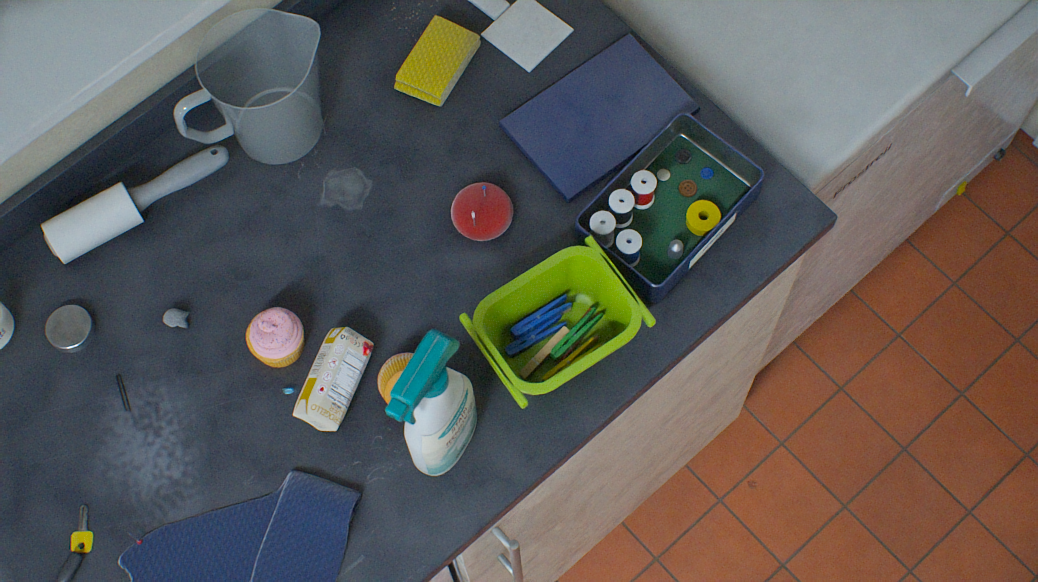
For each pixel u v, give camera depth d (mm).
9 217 1511
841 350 2433
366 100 1619
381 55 1643
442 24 1626
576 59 1635
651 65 1617
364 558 1400
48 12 1127
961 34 1698
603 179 1570
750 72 1681
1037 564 2272
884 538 2296
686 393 1789
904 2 1718
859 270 2352
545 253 1534
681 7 1722
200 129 1608
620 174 1517
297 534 1403
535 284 1453
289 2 1605
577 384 1472
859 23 1707
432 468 1399
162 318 1512
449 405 1311
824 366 2421
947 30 1700
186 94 1581
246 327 1506
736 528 2309
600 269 1450
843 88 1670
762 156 1578
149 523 1419
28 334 1507
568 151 1573
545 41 1642
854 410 2388
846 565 2279
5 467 1446
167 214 1564
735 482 2341
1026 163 2575
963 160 2293
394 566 1397
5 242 1538
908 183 2080
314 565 1393
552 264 1447
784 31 1704
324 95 1623
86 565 1403
